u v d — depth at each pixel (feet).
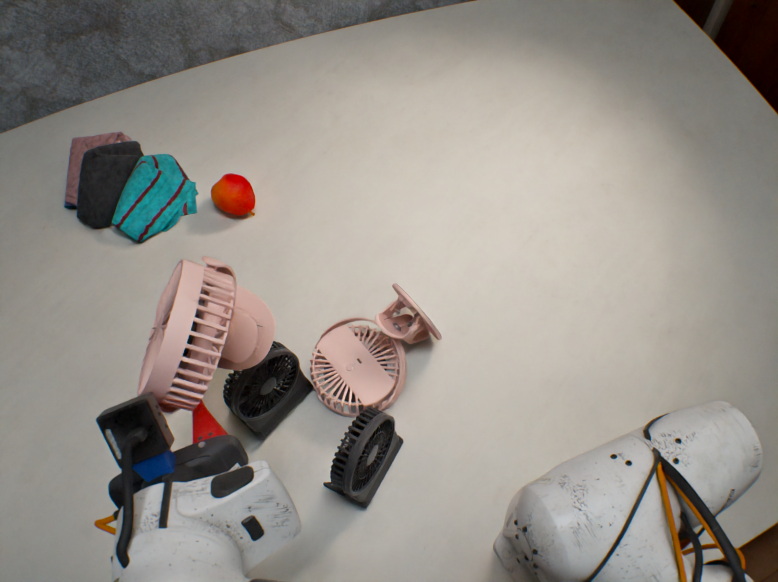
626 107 3.877
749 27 5.916
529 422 2.844
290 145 3.706
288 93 3.937
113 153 3.397
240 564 1.181
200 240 3.370
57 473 2.711
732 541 2.510
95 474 2.717
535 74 4.022
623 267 3.261
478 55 4.116
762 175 3.604
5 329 3.098
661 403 2.872
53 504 2.634
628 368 2.969
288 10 3.976
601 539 1.424
